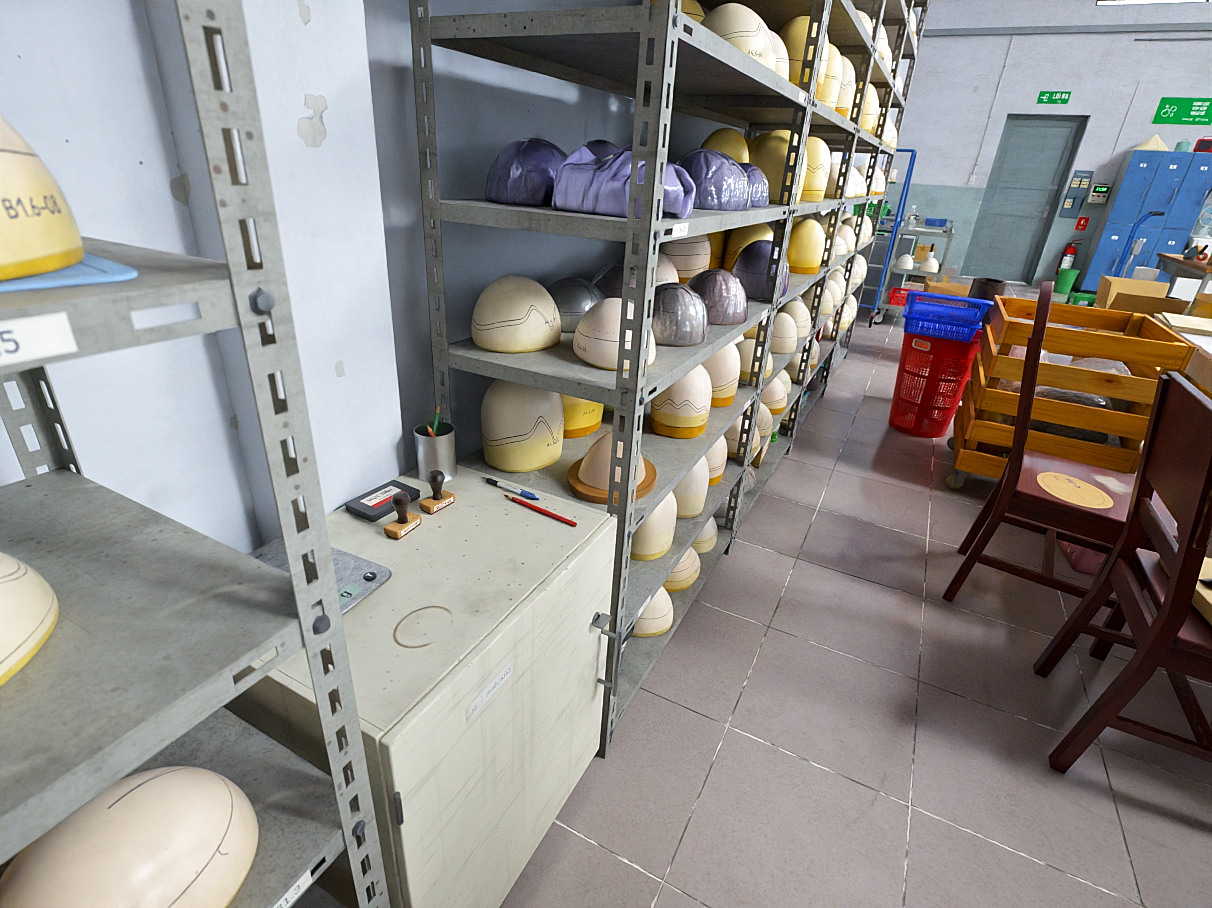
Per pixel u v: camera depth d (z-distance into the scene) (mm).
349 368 1023
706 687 1638
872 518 2508
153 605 504
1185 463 1243
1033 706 1641
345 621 818
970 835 1305
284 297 415
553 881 1175
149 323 845
